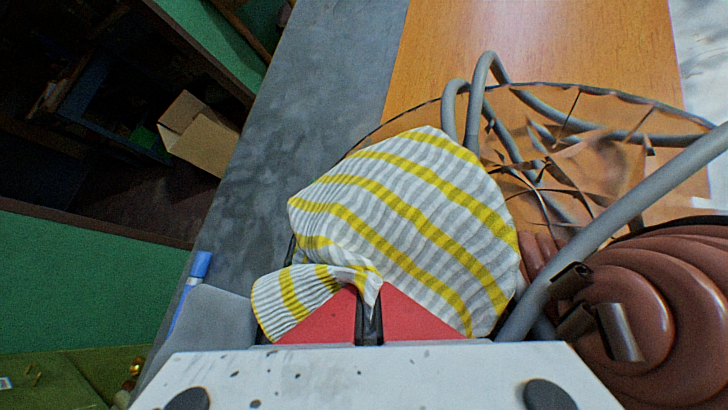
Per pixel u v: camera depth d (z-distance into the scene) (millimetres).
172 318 316
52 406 610
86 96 1896
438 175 101
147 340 1143
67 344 930
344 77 331
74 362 899
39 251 860
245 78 1479
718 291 51
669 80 166
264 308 99
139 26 1639
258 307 99
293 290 99
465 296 101
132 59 2022
